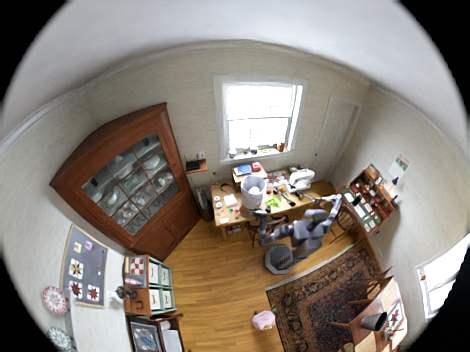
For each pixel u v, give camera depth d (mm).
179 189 1780
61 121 502
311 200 1833
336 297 1293
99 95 854
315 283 1565
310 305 1320
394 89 619
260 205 1831
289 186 1947
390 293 565
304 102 1498
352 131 2020
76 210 665
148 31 313
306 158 2303
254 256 2020
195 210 2308
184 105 1294
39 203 285
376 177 1606
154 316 1090
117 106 1039
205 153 1800
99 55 289
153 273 1322
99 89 810
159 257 1822
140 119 937
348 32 205
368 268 1449
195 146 1690
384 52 164
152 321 757
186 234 2293
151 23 246
